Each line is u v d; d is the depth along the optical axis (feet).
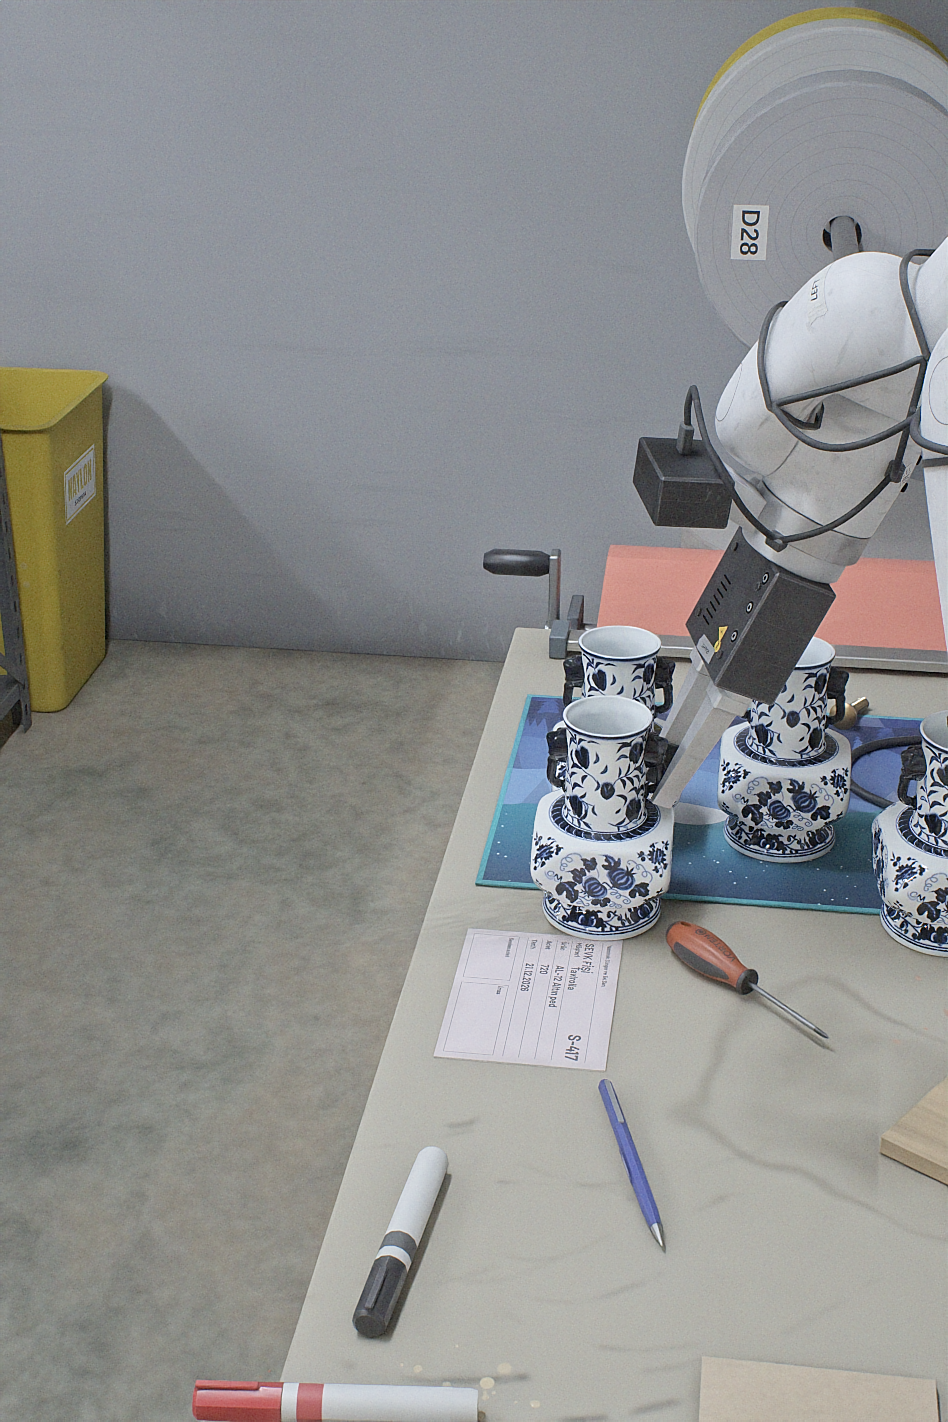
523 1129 3.696
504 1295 3.291
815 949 4.267
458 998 4.087
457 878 4.541
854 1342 3.193
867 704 5.339
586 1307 3.265
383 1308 3.194
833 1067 3.875
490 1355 3.166
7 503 11.025
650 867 4.171
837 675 4.481
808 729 4.493
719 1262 3.365
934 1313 3.254
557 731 4.214
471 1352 3.172
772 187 8.176
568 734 4.176
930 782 4.121
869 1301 3.279
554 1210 3.487
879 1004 4.075
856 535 3.896
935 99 8.927
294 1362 3.151
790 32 9.072
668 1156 3.624
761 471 3.881
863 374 3.550
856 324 3.508
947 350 3.023
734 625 4.000
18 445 10.957
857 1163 3.606
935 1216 3.473
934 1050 3.928
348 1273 3.339
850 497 3.841
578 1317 3.244
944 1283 3.319
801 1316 3.247
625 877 4.182
